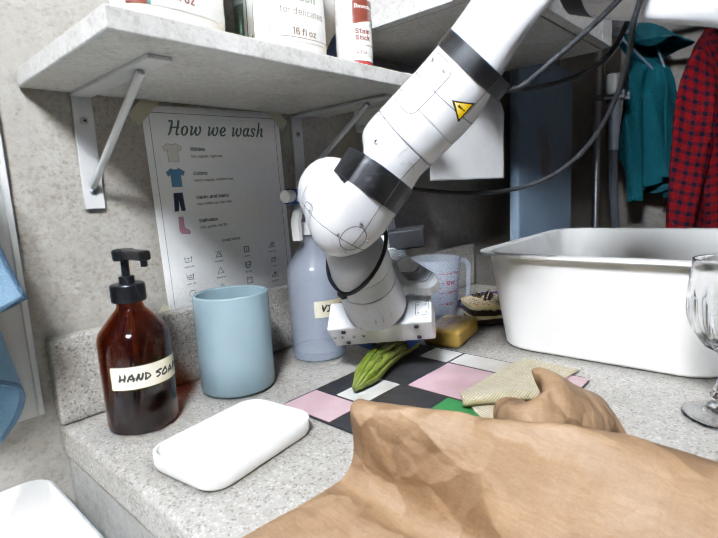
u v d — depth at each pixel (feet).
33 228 1.749
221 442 1.598
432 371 2.120
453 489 1.103
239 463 1.380
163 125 2.067
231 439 1.614
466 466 1.081
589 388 1.879
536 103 4.079
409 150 1.400
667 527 0.884
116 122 1.622
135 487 1.400
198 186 2.203
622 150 5.956
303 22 1.732
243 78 1.726
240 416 1.770
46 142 1.762
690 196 4.959
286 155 2.572
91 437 1.702
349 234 1.462
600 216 6.567
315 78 1.784
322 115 2.642
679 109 4.906
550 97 4.286
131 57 1.406
